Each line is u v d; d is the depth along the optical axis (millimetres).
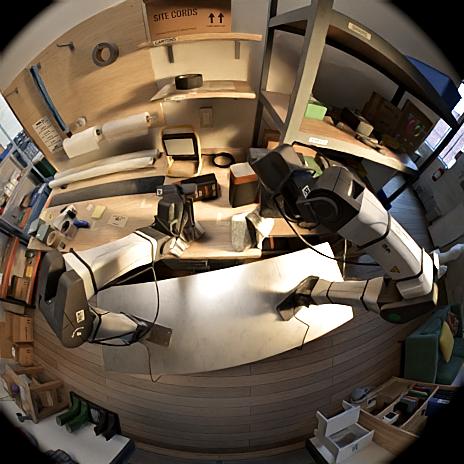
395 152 429
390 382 654
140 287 527
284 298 512
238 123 785
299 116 340
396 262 132
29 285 1111
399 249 123
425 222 1742
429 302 84
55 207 747
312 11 90
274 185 224
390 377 731
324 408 761
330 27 151
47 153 681
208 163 851
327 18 89
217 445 637
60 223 639
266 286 534
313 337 441
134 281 1395
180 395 920
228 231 660
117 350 411
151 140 849
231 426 763
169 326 469
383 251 144
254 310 497
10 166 861
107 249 222
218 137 872
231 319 485
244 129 821
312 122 428
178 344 442
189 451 577
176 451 562
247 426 757
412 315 115
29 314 1035
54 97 379
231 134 854
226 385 982
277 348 433
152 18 174
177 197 381
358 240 168
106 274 208
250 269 562
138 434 624
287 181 203
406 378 537
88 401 703
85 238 643
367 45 144
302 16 122
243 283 540
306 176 208
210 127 807
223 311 497
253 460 486
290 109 339
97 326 193
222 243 637
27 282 1092
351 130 445
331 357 1030
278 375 1007
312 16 100
